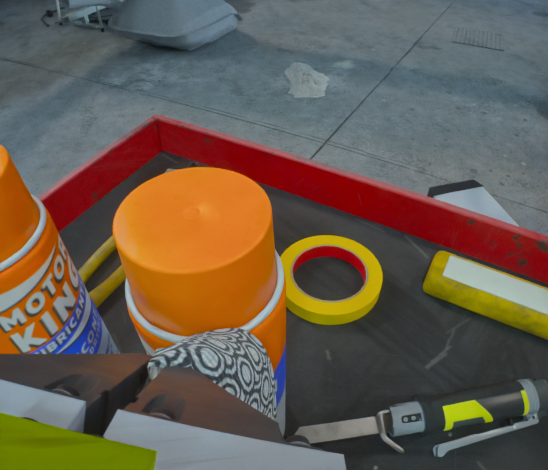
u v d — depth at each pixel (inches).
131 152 23.93
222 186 8.27
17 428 2.10
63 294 11.05
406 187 70.19
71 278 11.45
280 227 21.38
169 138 25.23
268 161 22.52
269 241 7.71
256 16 130.96
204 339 6.35
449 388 15.30
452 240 19.85
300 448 3.12
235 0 143.90
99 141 81.29
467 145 78.95
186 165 25.12
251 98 91.98
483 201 45.97
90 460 2.03
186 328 7.78
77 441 2.13
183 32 98.87
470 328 17.09
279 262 9.15
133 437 2.84
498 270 17.75
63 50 115.99
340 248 19.44
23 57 113.82
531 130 83.04
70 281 11.37
